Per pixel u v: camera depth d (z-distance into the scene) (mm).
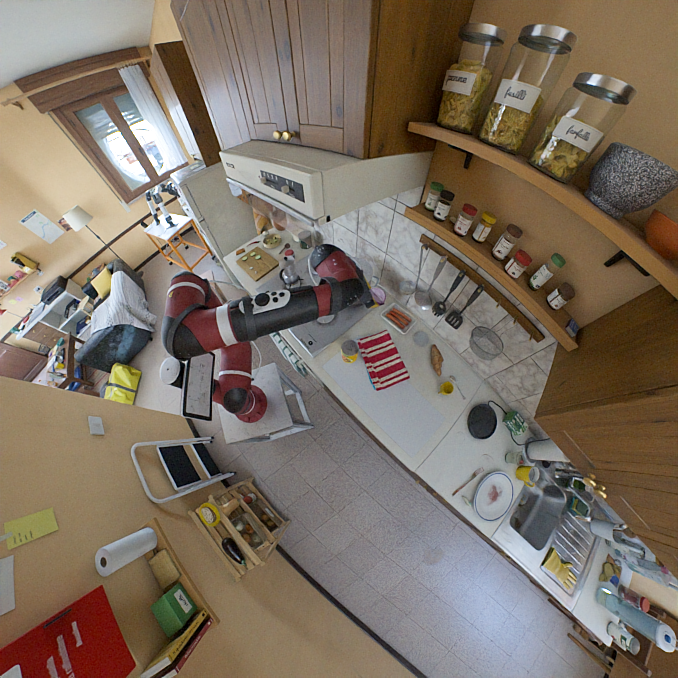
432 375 949
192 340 343
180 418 1485
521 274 464
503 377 798
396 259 925
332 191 362
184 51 437
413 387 924
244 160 411
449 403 887
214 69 336
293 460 1536
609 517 482
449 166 442
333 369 962
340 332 1038
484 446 783
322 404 1756
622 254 215
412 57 182
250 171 433
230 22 193
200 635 276
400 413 873
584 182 217
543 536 548
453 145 274
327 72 212
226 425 940
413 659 657
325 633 629
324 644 557
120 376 1509
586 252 291
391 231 823
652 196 110
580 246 296
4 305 1078
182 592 368
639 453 162
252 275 1199
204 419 546
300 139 394
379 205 762
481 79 184
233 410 699
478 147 243
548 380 414
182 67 488
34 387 405
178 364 459
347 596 964
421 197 596
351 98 234
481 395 896
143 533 435
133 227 2124
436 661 631
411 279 938
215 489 1196
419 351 1003
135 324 1687
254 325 385
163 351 1942
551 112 183
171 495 794
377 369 932
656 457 138
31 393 385
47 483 297
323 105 277
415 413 871
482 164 368
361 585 1014
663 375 127
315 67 213
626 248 152
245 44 227
